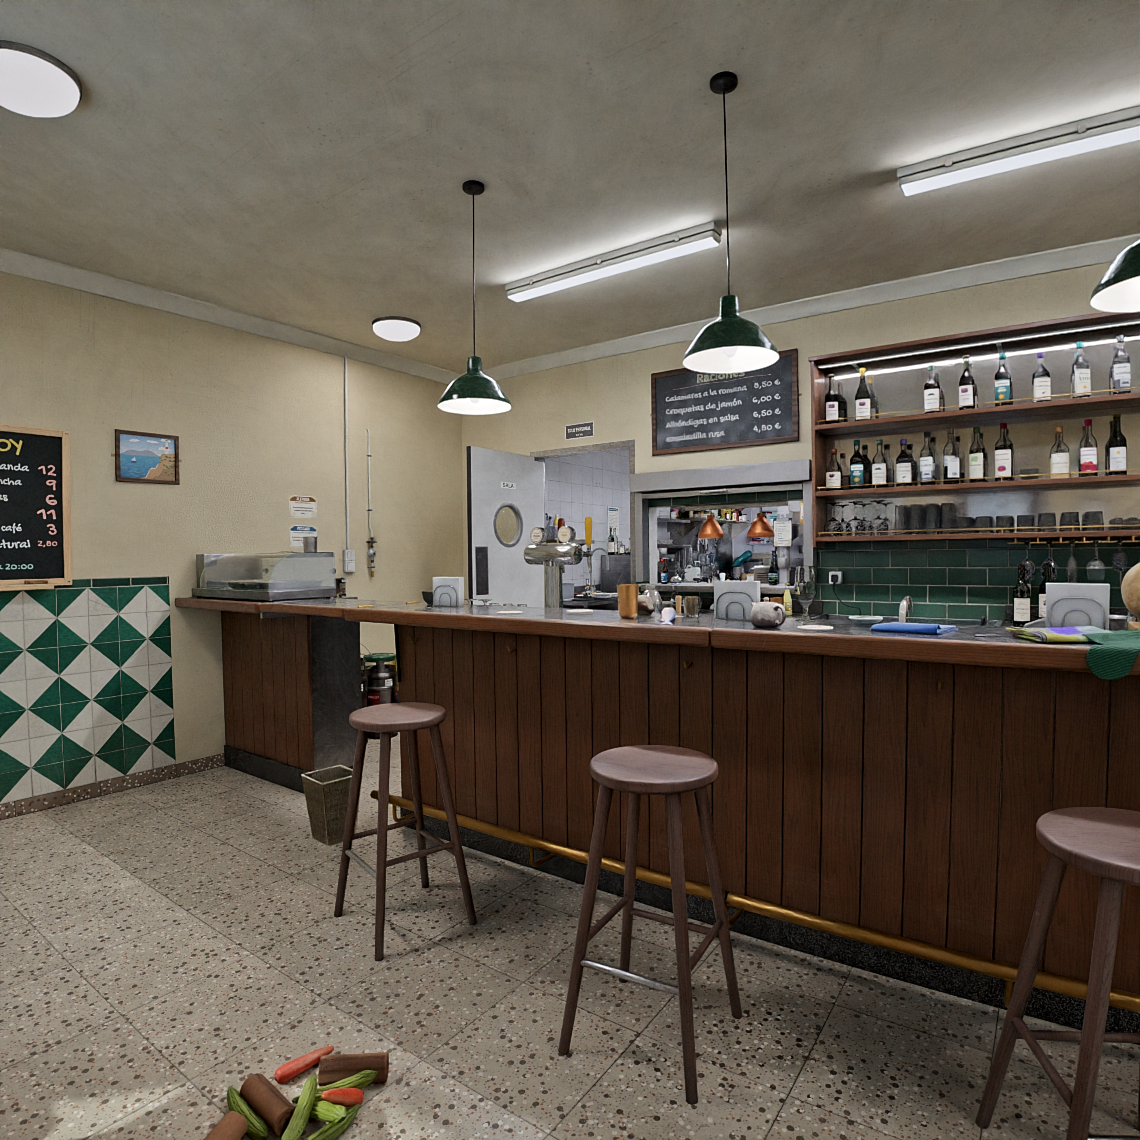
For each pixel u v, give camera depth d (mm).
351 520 4911
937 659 1626
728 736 2258
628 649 2473
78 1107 1464
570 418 5163
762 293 3977
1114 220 2983
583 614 2542
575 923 2326
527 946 2186
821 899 2088
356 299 3991
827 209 2972
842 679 2042
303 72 2053
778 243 3318
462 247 3339
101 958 2071
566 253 3427
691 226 3144
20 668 3266
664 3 1809
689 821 2348
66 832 3064
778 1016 1814
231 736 4086
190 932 2245
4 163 2427
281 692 3750
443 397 2692
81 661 3495
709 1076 1600
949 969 1869
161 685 3833
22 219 2858
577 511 7230
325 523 4733
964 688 1850
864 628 1946
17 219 2855
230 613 4049
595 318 4398
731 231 3193
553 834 2693
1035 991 1744
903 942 1785
